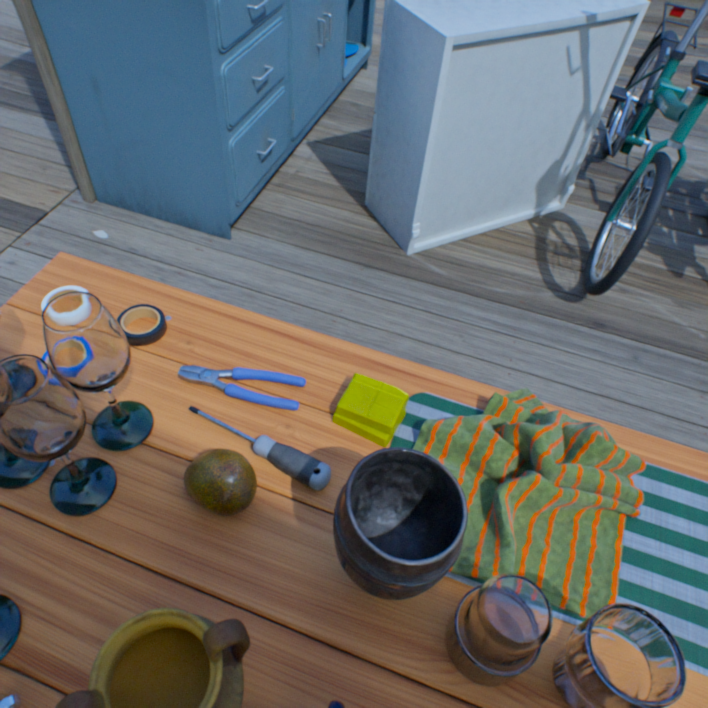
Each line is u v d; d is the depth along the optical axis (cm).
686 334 196.0
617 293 207.4
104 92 186.8
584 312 200.4
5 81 285.8
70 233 214.4
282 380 77.7
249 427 73.8
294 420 74.8
